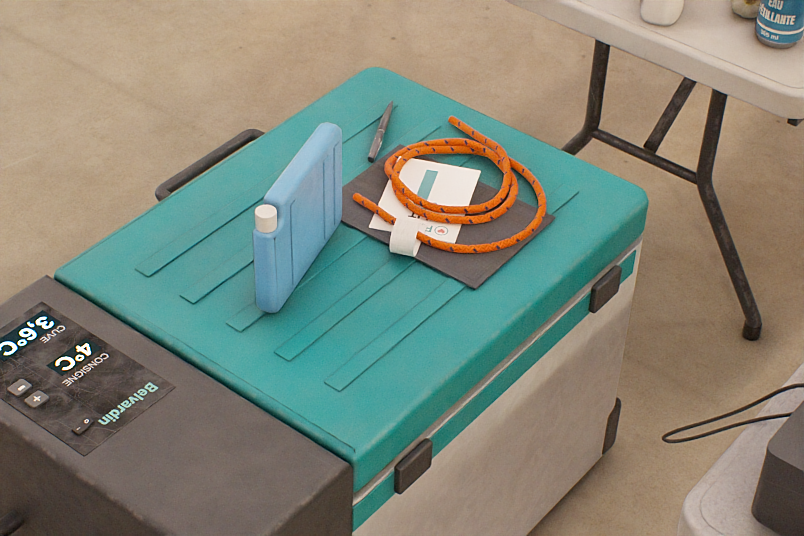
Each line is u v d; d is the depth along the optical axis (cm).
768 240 274.3
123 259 188.4
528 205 198.0
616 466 232.1
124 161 286.5
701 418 240.3
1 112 297.3
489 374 184.8
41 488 169.2
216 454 164.3
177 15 326.0
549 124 299.6
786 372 248.7
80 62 311.3
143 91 304.1
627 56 318.9
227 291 184.5
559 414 208.2
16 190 278.9
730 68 210.3
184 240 191.1
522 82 310.4
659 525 223.6
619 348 216.0
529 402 197.5
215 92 304.6
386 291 185.3
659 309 259.4
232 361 175.4
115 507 159.7
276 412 170.4
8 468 172.2
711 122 236.8
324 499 162.6
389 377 174.2
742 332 254.9
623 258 202.2
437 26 325.7
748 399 243.8
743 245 273.0
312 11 328.8
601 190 201.7
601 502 226.6
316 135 181.8
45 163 285.3
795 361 250.7
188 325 179.8
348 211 195.9
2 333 177.3
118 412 168.3
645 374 247.4
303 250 182.9
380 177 201.6
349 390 172.4
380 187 199.9
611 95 307.8
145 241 191.1
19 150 288.2
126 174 283.5
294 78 309.1
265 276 176.3
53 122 295.3
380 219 194.4
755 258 270.4
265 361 175.6
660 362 249.6
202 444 165.3
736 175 288.7
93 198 277.8
